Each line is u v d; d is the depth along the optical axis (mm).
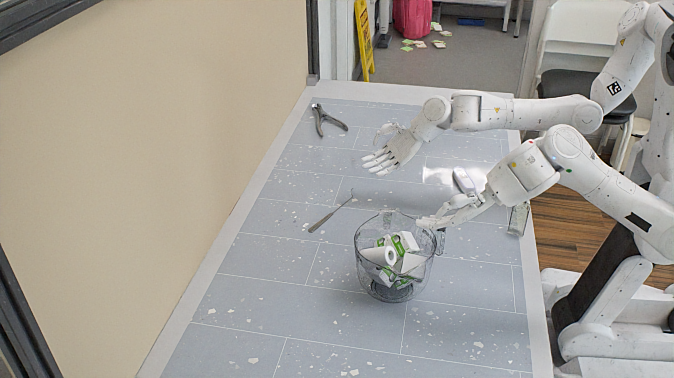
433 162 1765
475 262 1375
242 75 1528
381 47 4607
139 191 1050
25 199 747
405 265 1217
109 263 972
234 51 1450
